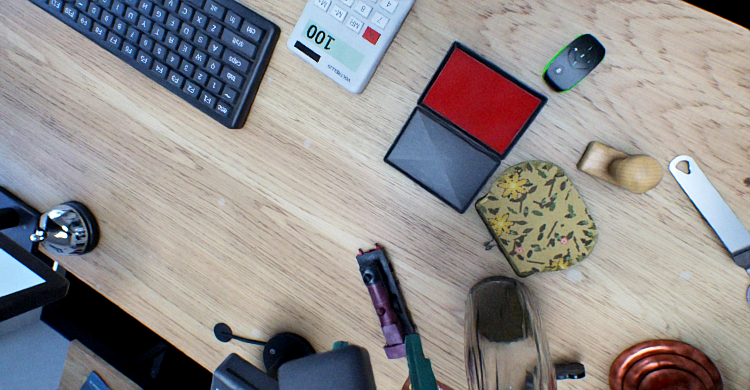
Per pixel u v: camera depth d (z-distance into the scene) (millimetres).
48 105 526
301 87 418
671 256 352
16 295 363
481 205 384
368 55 374
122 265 549
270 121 437
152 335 1903
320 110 418
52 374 1783
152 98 476
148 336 1912
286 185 448
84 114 511
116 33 447
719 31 309
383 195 418
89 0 446
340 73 383
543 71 349
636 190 288
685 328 361
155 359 1904
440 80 363
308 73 413
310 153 431
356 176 422
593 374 394
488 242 392
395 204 416
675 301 359
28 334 1894
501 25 352
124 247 541
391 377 462
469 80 356
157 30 428
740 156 322
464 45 350
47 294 387
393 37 376
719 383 355
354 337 465
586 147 353
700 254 345
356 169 420
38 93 526
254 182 460
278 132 437
